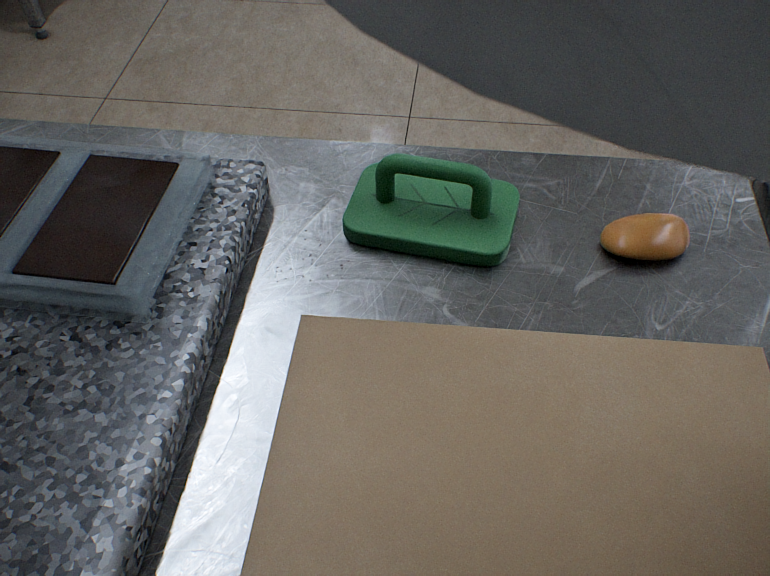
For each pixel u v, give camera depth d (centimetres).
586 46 7.2
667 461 41.4
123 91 225.8
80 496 37.6
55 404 41.3
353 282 51.0
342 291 50.5
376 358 46.3
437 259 52.3
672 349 46.5
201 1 262.0
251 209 52.5
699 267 51.5
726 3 6.5
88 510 37.1
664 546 38.2
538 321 48.5
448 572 37.5
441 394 44.5
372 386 45.0
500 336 47.3
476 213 52.7
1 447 39.5
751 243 52.9
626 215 55.0
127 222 47.6
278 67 233.5
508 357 46.2
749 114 6.7
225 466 41.9
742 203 55.7
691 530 38.8
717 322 48.2
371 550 38.3
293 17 253.9
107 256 45.6
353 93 223.6
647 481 40.6
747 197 56.1
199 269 47.9
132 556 36.7
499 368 45.7
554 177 58.0
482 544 38.4
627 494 40.1
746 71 6.6
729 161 6.9
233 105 220.3
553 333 47.4
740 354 46.2
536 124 212.1
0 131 62.9
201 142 61.6
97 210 48.4
